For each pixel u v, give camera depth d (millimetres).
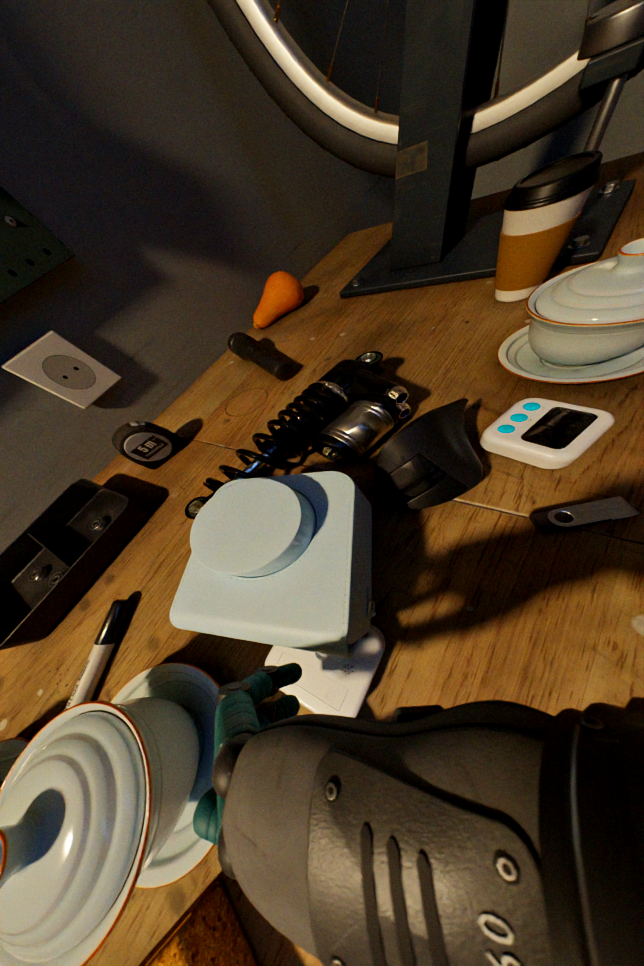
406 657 160
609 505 158
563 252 297
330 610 122
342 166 531
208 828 84
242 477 233
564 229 230
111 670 221
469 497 199
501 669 144
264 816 56
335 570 131
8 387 302
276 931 123
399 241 372
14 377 303
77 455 378
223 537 146
